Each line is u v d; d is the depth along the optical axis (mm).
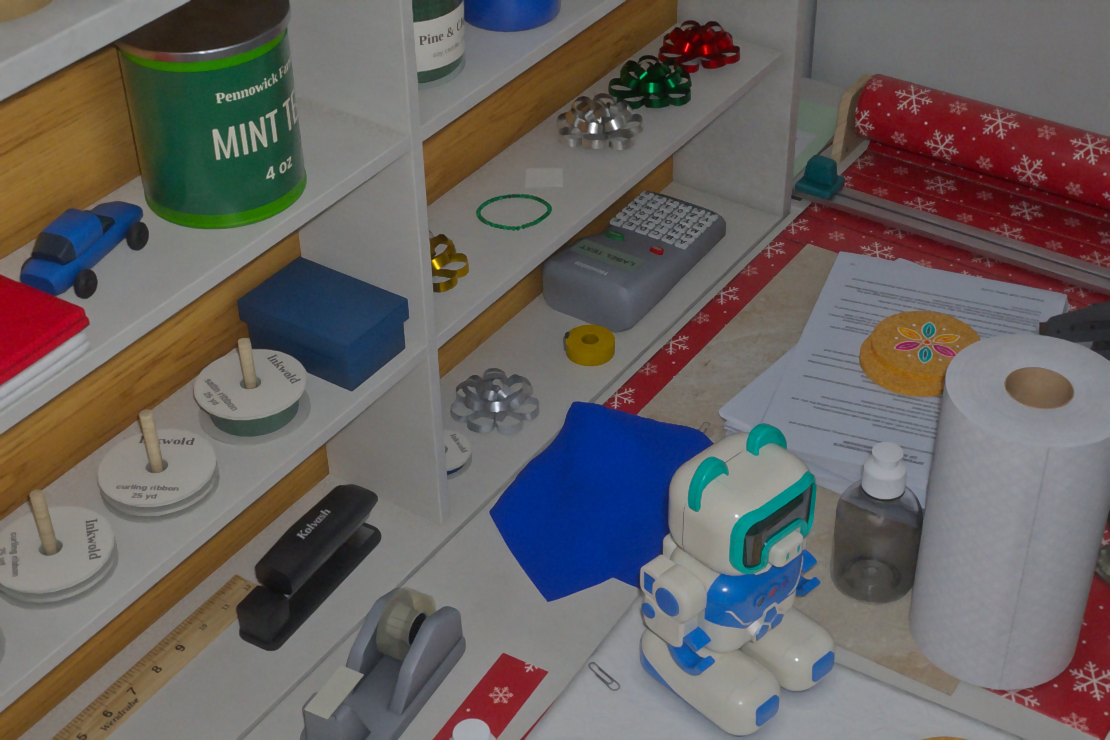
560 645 1286
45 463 1152
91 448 1185
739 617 1168
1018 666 1224
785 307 1624
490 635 1295
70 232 1011
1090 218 1744
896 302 1544
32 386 948
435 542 1378
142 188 1121
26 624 1056
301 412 1216
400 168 1196
